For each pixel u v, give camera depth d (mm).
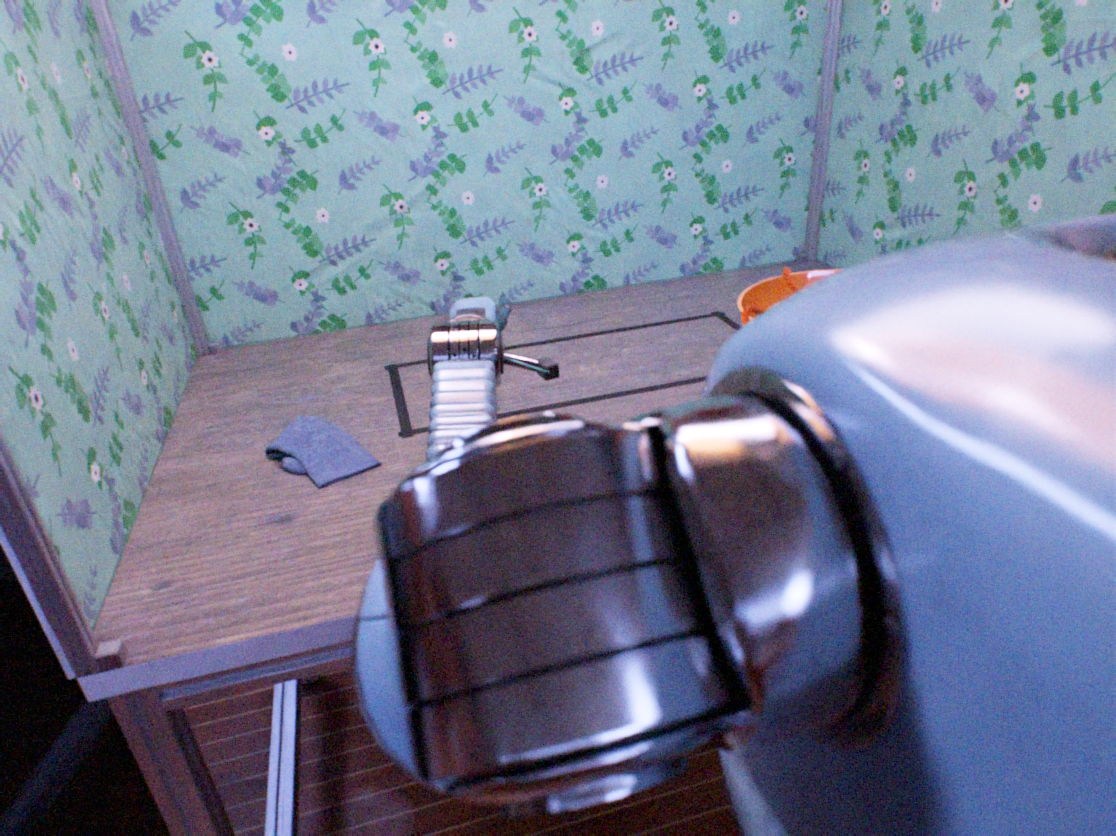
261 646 703
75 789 1037
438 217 1370
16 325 677
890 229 1361
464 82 1283
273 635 702
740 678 212
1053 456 151
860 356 197
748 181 1499
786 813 278
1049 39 1000
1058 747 148
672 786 1425
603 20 1298
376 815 1413
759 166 1491
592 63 1324
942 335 188
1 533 592
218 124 1214
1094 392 155
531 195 1397
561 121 1353
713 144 1446
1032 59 1029
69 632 650
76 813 1033
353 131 1271
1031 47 1027
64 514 703
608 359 1210
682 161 1445
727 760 320
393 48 1233
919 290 207
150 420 1009
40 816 957
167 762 758
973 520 162
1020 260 207
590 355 1230
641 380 1132
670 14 1323
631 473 207
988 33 1089
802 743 255
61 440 726
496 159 1352
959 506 166
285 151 1257
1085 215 995
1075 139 989
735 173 1484
